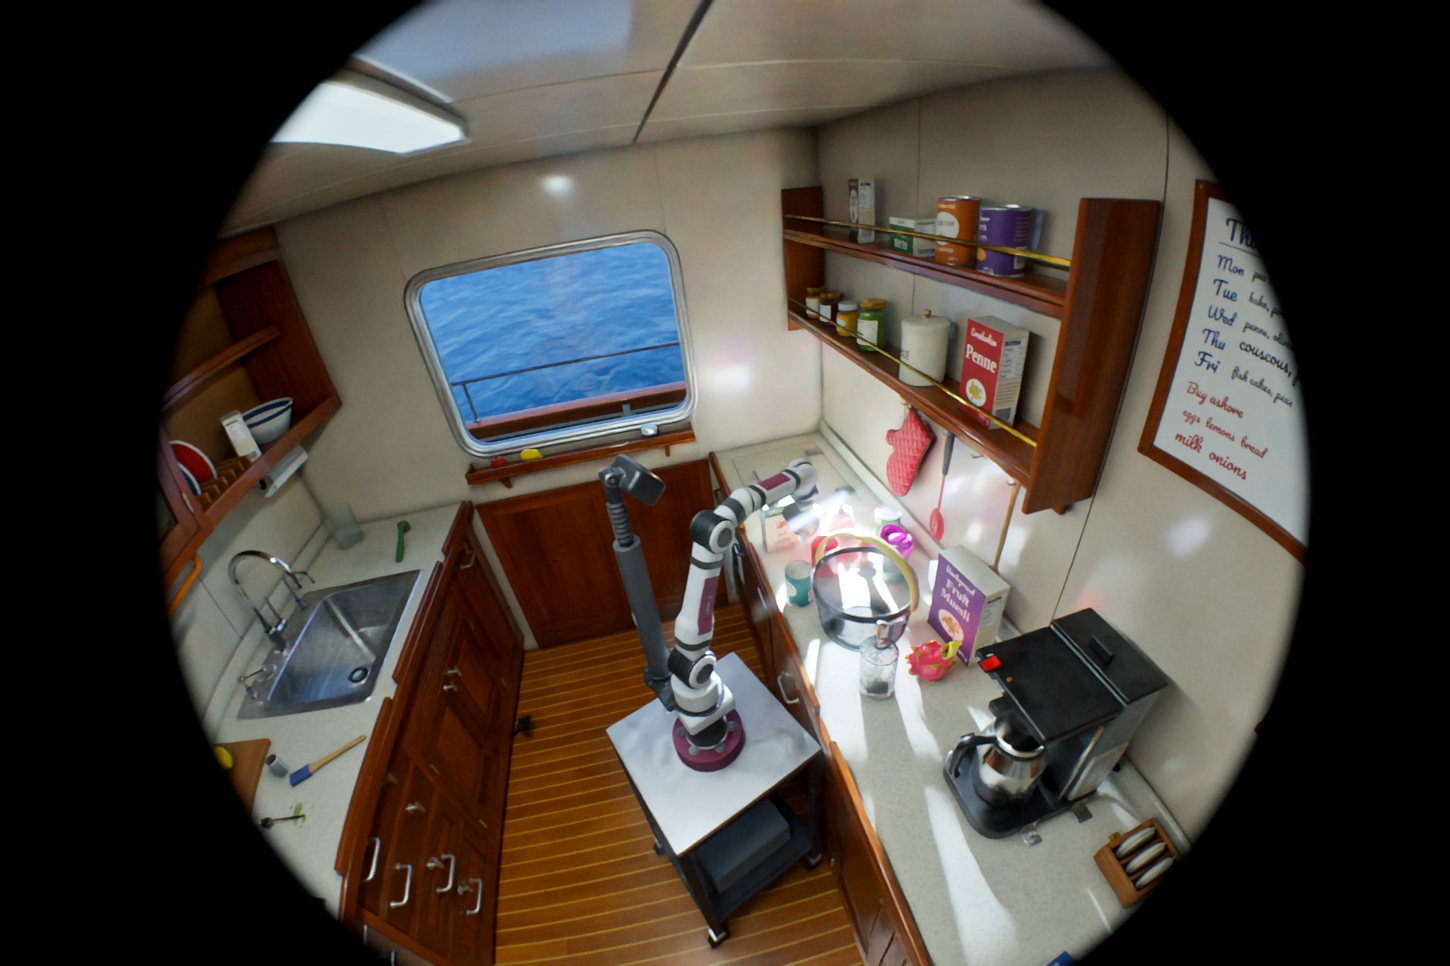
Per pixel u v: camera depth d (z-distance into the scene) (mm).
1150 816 763
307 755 1065
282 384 1604
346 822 894
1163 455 676
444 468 1935
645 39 463
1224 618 621
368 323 1609
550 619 2427
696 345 1913
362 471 1861
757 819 1428
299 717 1162
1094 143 666
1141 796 787
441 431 1860
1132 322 677
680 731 1176
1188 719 696
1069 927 664
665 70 617
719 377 1998
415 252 1539
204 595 1218
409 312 1622
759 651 2148
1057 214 781
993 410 937
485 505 2037
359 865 872
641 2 356
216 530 1322
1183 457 650
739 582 2383
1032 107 758
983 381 947
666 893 1534
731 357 1967
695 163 1597
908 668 1150
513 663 2220
